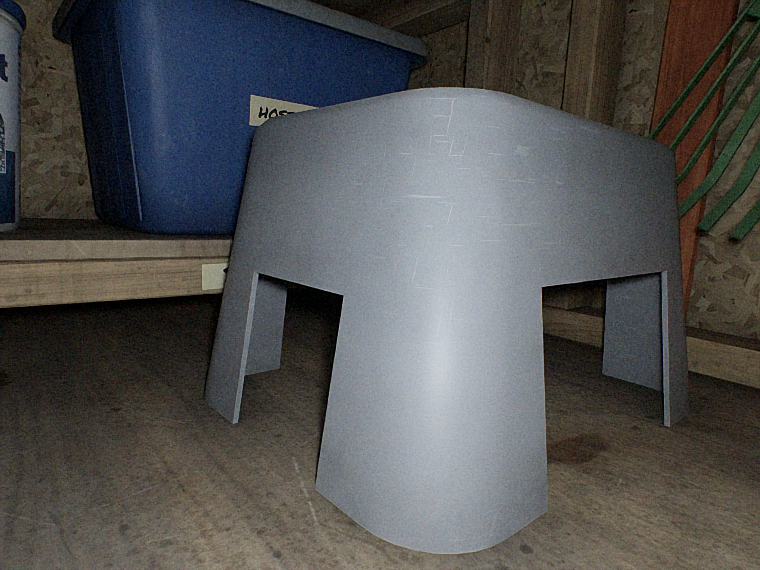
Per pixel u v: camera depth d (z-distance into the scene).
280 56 0.523
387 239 0.253
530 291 0.260
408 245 0.245
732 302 0.553
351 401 0.264
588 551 0.241
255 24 0.499
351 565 0.224
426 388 0.238
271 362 0.476
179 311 0.708
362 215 0.269
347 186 0.281
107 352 0.509
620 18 0.619
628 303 0.480
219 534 0.240
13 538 0.231
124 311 0.692
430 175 0.243
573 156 0.289
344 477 0.264
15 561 0.217
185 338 0.573
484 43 0.641
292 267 0.317
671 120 0.549
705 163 0.524
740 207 0.542
